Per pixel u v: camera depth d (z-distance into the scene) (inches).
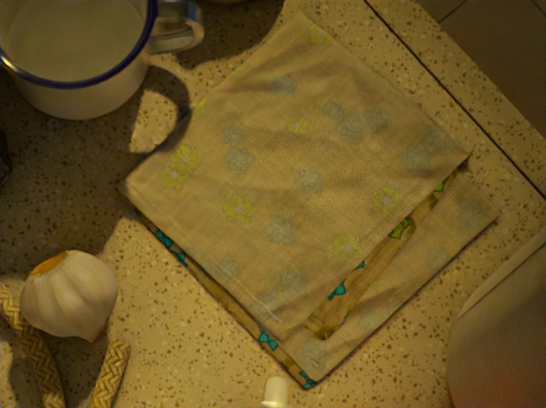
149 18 29.68
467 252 32.00
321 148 32.21
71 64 32.74
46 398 31.31
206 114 32.27
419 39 32.72
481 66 66.35
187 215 32.05
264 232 31.96
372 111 32.32
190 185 32.14
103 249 32.19
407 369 31.66
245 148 32.24
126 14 32.84
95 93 30.65
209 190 32.12
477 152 32.31
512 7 66.72
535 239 25.42
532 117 65.96
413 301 31.87
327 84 32.43
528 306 23.98
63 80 32.69
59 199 32.37
